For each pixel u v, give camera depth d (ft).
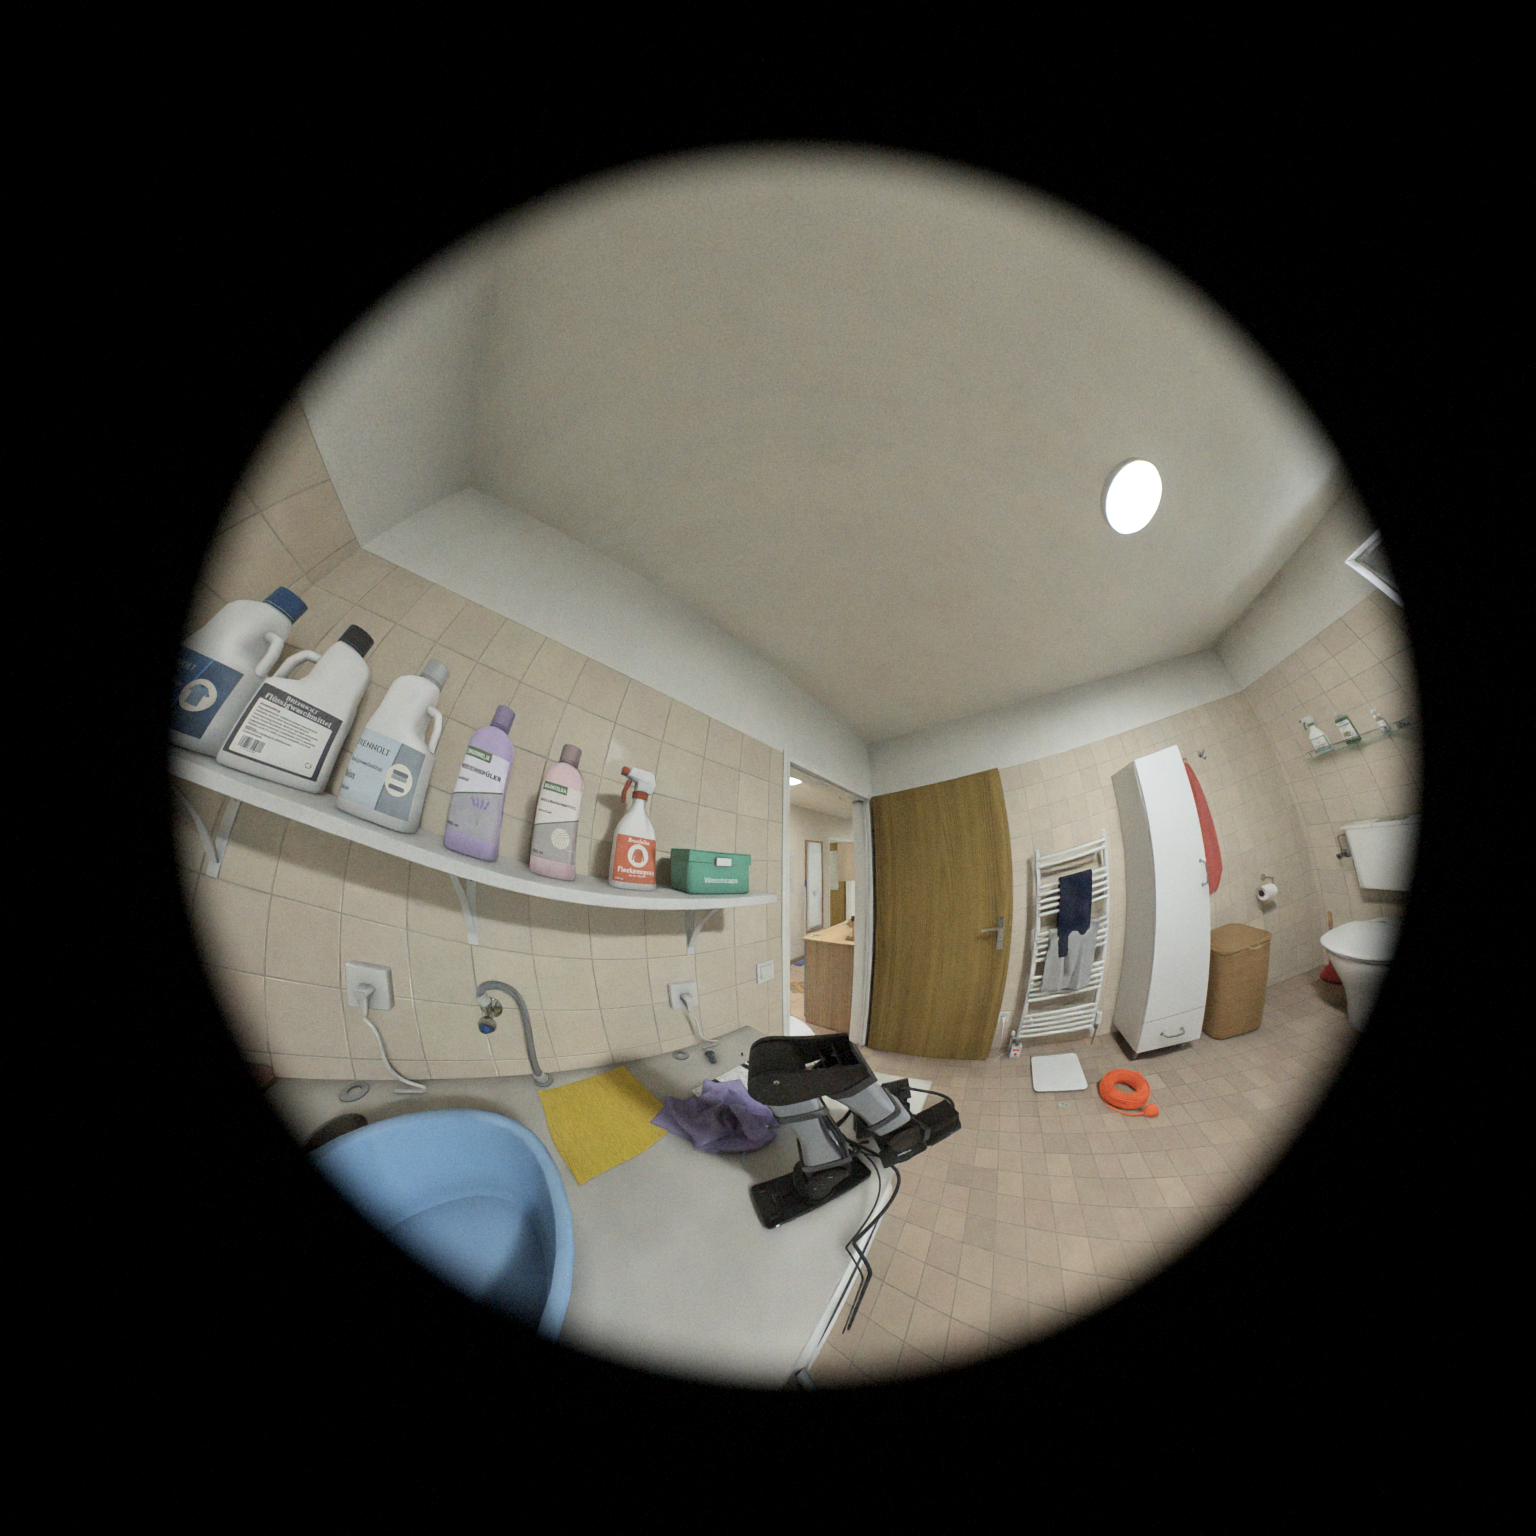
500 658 0.966
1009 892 3.221
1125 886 1.652
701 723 2.663
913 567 2.210
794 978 8.157
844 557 2.219
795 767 3.981
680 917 1.914
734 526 1.832
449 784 0.598
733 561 2.253
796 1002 6.126
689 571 2.295
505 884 0.553
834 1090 0.368
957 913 3.747
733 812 2.753
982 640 3.052
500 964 0.537
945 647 3.354
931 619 2.905
